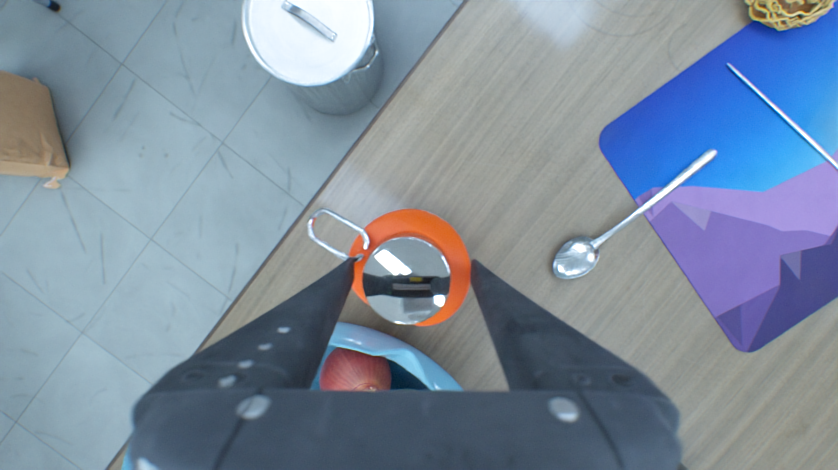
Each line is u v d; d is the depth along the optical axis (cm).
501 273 40.6
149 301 118.6
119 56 113.5
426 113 39.5
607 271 40.5
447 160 39.8
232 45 113.0
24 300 118.9
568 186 39.9
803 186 39.6
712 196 39.8
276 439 6.7
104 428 121.6
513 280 40.7
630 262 40.4
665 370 41.2
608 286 40.6
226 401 7.6
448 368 41.4
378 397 7.9
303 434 6.9
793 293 40.4
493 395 8.0
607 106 39.3
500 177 39.9
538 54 39.0
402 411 7.5
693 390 41.4
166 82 113.9
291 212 116.4
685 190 39.7
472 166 39.8
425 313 18.5
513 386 11.8
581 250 40.2
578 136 39.6
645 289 40.6
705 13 38.6
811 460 41.8
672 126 39.3
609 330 41.0
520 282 40.7
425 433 6.9
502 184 40.0
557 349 11.2
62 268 118.1
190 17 112.5
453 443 6.7
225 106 114.3
